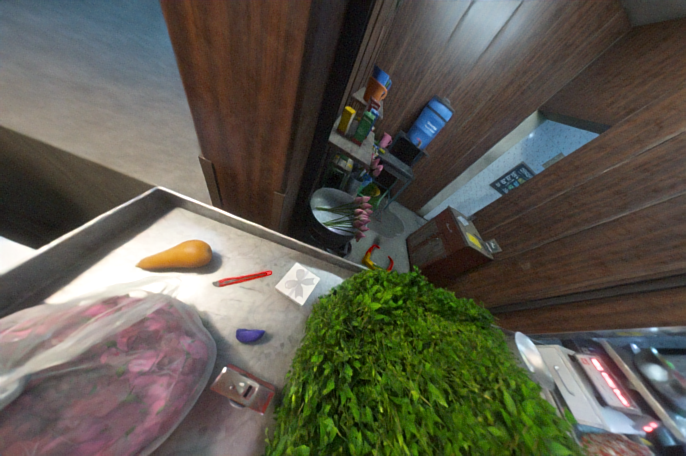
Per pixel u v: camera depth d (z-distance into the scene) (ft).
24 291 0.814
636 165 3.583
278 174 1.354
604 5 4.460
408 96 6.451
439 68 5.763
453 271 6.253
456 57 5.517
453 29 5.087
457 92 6.178
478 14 4.824
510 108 6.329
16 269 0.761
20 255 0.979
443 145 7.614
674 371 2.690
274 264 1.513
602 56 5.018
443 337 1.099
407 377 0.943
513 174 8.196
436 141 7.541
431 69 5.794
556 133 6.738
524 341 2.825
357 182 4.243
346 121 2.142
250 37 0.777
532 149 7.287
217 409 0.924
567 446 1.098
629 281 3.094
